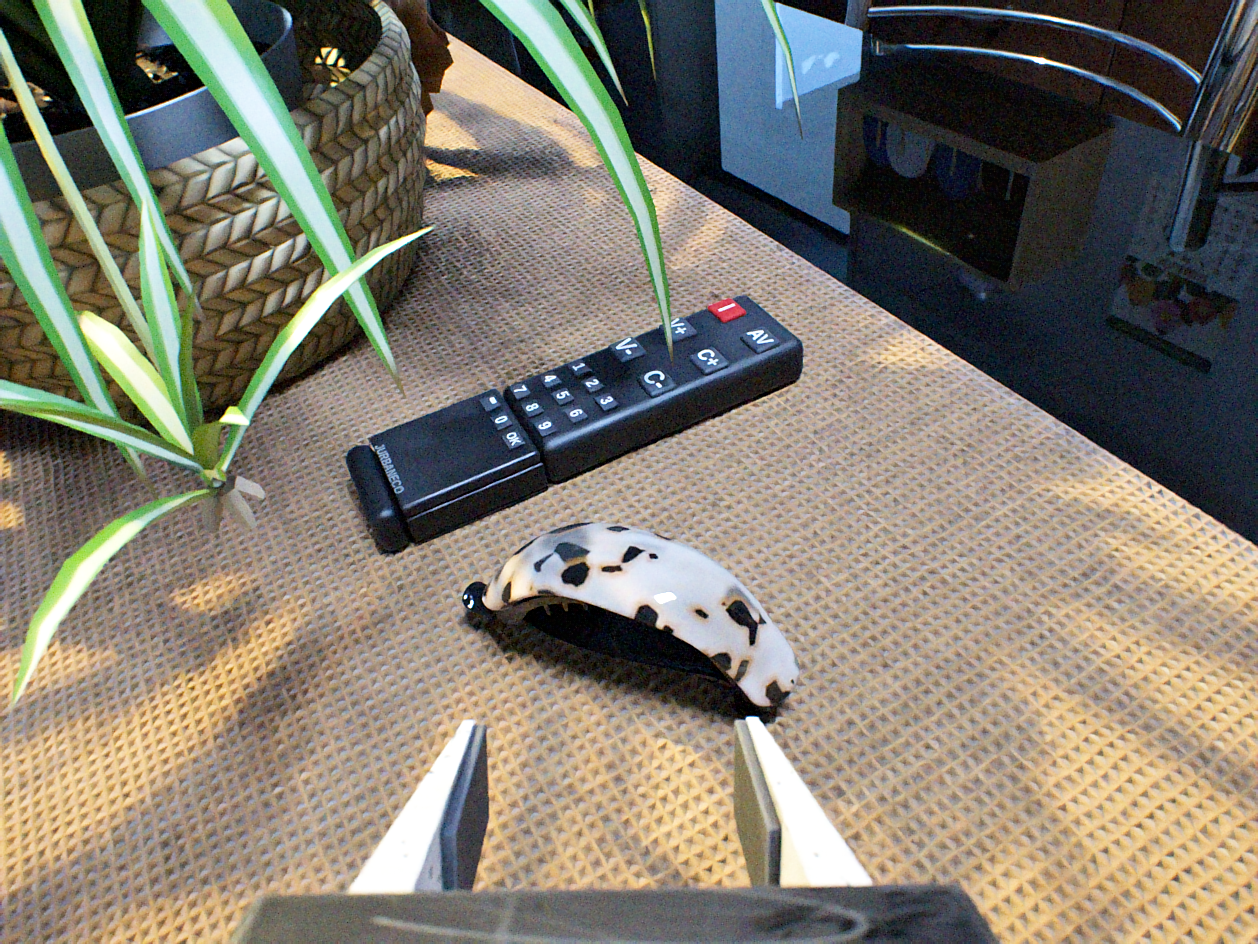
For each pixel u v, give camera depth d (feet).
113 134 0.608
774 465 1.009
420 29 1.457
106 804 0.799
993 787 0.715
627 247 1.398
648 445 1.059
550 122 1.789
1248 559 0.843
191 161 0.949
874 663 0.810
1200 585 0.828
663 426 1.042
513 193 1.580
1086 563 0.862
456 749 0.457
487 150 1.727
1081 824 0.687
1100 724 0.743
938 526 0.917
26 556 1.048
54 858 0.768
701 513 0.969
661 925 0.239
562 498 1.012
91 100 0.606
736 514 0.962
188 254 0.988
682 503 0.984
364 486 0.974
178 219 0.965
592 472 1.037
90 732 0.858
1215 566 0.842
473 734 0.480
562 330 1.254
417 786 0.776
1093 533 0.887
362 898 0.250
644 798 0.744
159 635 0.936
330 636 0.907
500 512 1.007
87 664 0.919
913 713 0.770
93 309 0.992
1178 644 0.787
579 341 1.229
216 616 0.945
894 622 0.839
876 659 0.813
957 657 0.804
